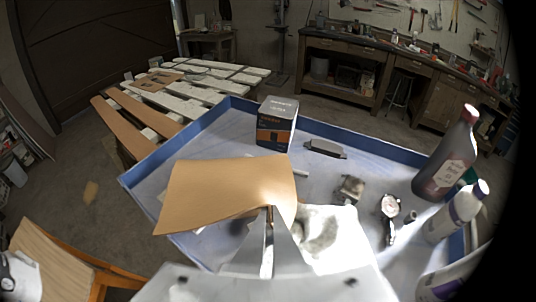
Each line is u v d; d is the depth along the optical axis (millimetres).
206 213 192
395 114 1633
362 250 166
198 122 472
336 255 176
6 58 955
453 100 816
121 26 2642
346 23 1899
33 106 1490
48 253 187
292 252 87
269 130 382
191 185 270
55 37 1711
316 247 191
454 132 126
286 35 2587
